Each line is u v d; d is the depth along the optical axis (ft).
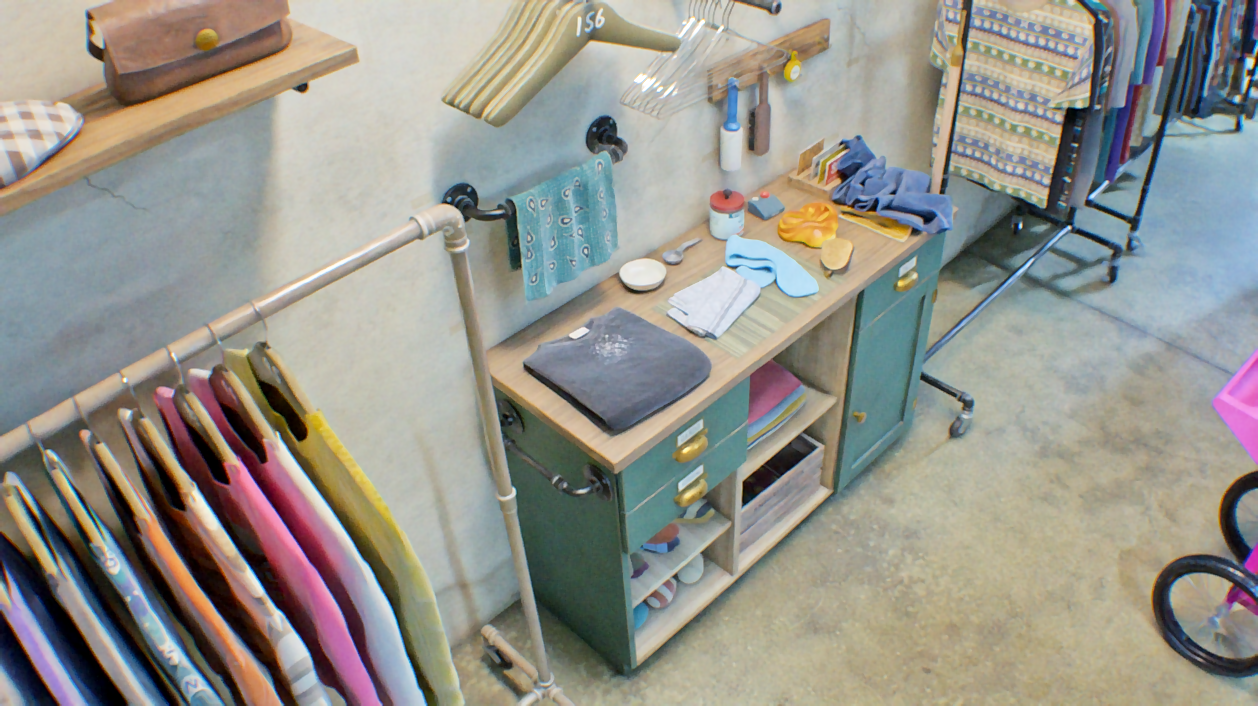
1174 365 10.062
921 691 7.293
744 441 6.801
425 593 4.078
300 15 4.508
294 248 5.095
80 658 3.844
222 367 3.914
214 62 3.793
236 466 3.726
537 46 5.096
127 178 4.240
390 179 5.352
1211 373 9.928
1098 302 10.986
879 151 9.232
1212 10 10.727
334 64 3.957
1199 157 13.661
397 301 5.789
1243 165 13.464
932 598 7.967
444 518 7.006
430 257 5.823
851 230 7.464
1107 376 9.984
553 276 6.207
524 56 5.063
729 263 7.114
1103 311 10.851
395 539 3.879
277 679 4.920
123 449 4.837
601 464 5.949
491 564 7.678
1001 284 10.521
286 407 4.453
